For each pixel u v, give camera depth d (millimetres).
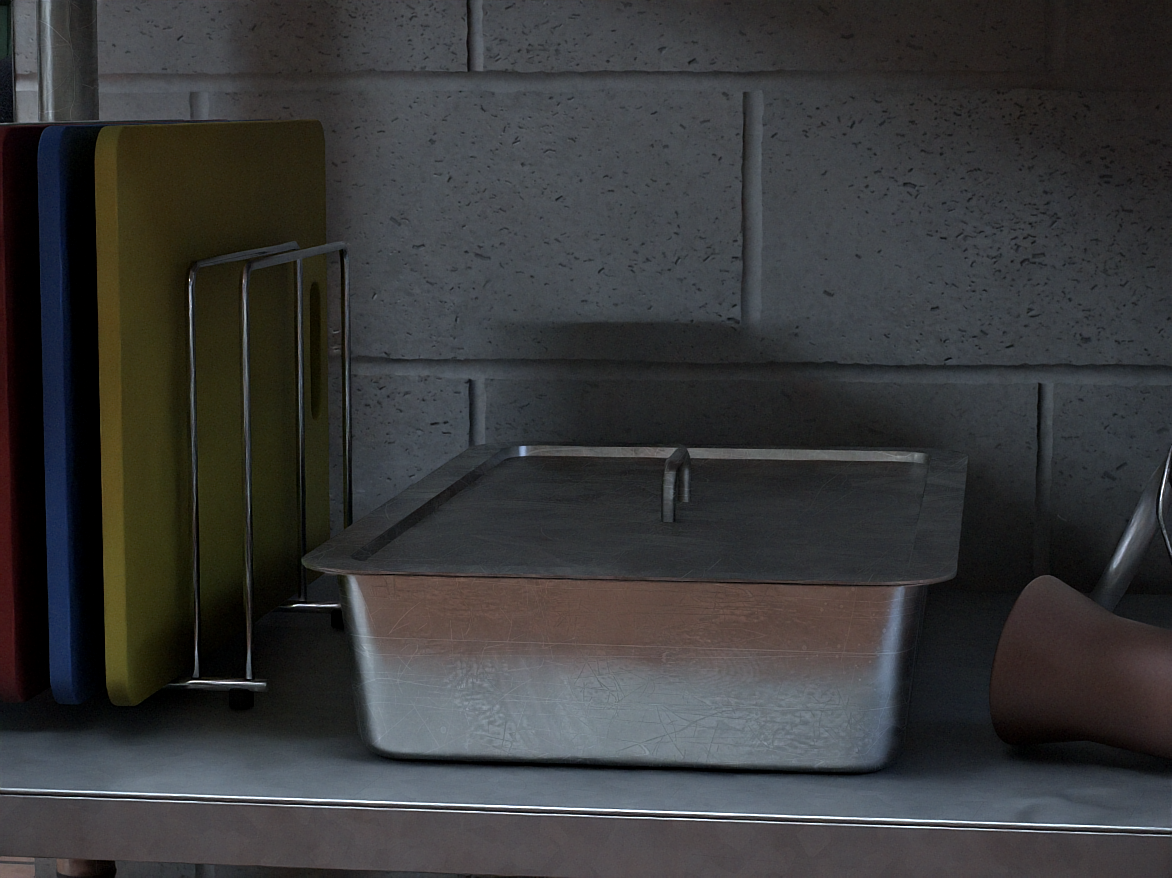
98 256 1443
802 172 1959
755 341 1978
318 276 1864
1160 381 1941
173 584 1546
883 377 1968
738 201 1968
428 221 2001
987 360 1956
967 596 1901
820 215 1961
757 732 1396
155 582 1513
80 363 1478
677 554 1478
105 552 1460
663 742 1404
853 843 1322
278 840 1362
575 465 1835
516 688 1409
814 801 1349
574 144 1980
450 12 1981
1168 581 1956
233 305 1659
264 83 2006
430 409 2016
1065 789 1370
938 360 1961
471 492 1711
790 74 1953
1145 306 1937
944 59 1937
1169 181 1925
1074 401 1951
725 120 1963
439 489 1677
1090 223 1935
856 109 1949
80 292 1477
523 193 1989
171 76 2015
